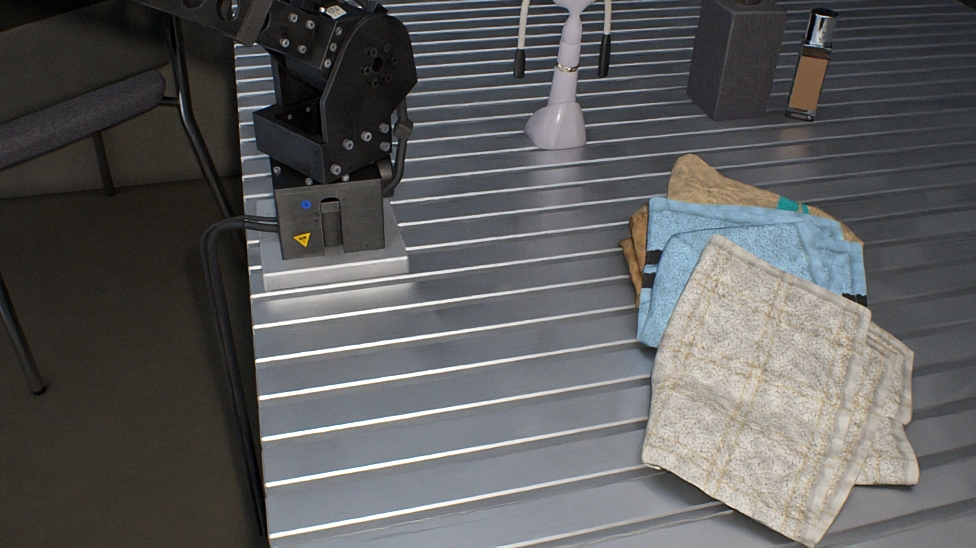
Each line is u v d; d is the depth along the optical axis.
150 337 1.766
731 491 0.514
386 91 0.660
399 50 0.652
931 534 0.510
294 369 0.611
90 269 1.949
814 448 0.544
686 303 0.603
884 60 1.148
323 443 0.555
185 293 1.890
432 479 0.534
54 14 1.432
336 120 0.631
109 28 1.528
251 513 1.415
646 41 1.171
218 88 2.164
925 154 0.921
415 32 1.160
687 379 0.592
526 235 0.764
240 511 1.418
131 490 1.443
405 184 0.838
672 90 1.042
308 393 0.595
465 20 1.209
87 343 1.743
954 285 0.723
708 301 0.605
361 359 0.622
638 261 0.691
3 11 1.350
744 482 0.520
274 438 0.558
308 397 0.597
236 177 2.309
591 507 0.520
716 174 0.731
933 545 0.504
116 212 2.148
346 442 0.556
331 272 0.688
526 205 0.803
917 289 0.716
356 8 0.639
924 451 0.566
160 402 1.615
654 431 0.545
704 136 0.934
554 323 0.672
